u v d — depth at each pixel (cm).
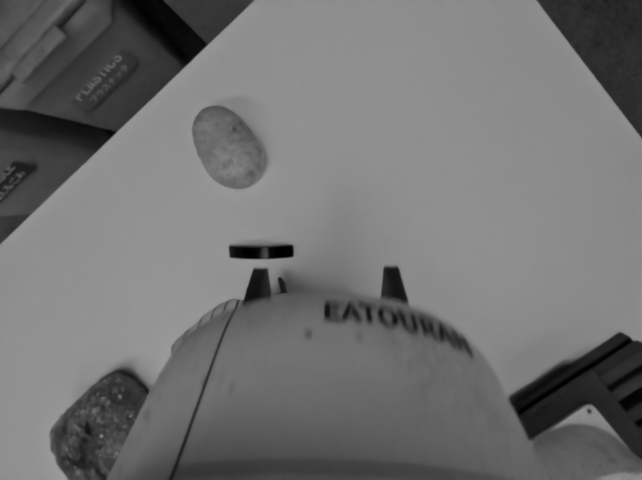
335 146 42.4
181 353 6.4
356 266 43.8
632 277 41.2
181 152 44.0
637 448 38.8
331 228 43.5
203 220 44.8
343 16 40.6
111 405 42.4
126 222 45.7
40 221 46.7
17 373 49.6
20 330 48.8
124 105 87.7
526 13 39.0
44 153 82.0
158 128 43.9
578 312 42.2
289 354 5.3
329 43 41.1
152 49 78.9
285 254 43.1
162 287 46.3
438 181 41.8
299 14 41.0
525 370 43.5
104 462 40.8
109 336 47.7
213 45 42.2
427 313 6.8
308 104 42.1
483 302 43.0
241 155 36.6
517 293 42.5
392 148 41.8
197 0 75.7
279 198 43.7
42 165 84.7
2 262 47.8
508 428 5.1
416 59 40.5
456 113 40.8
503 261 42.3
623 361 38.5
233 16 88.9
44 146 81.4
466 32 39.7
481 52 39.8
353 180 42.7
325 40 41.1
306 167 42.9
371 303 6.5
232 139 36.5
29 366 49.3
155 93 92.6
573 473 33.6
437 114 41.0
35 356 49.0
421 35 40.2
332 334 5.6
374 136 41.9
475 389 5.4
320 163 42.8
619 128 39.5
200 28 84.5
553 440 37.7
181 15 78.0
